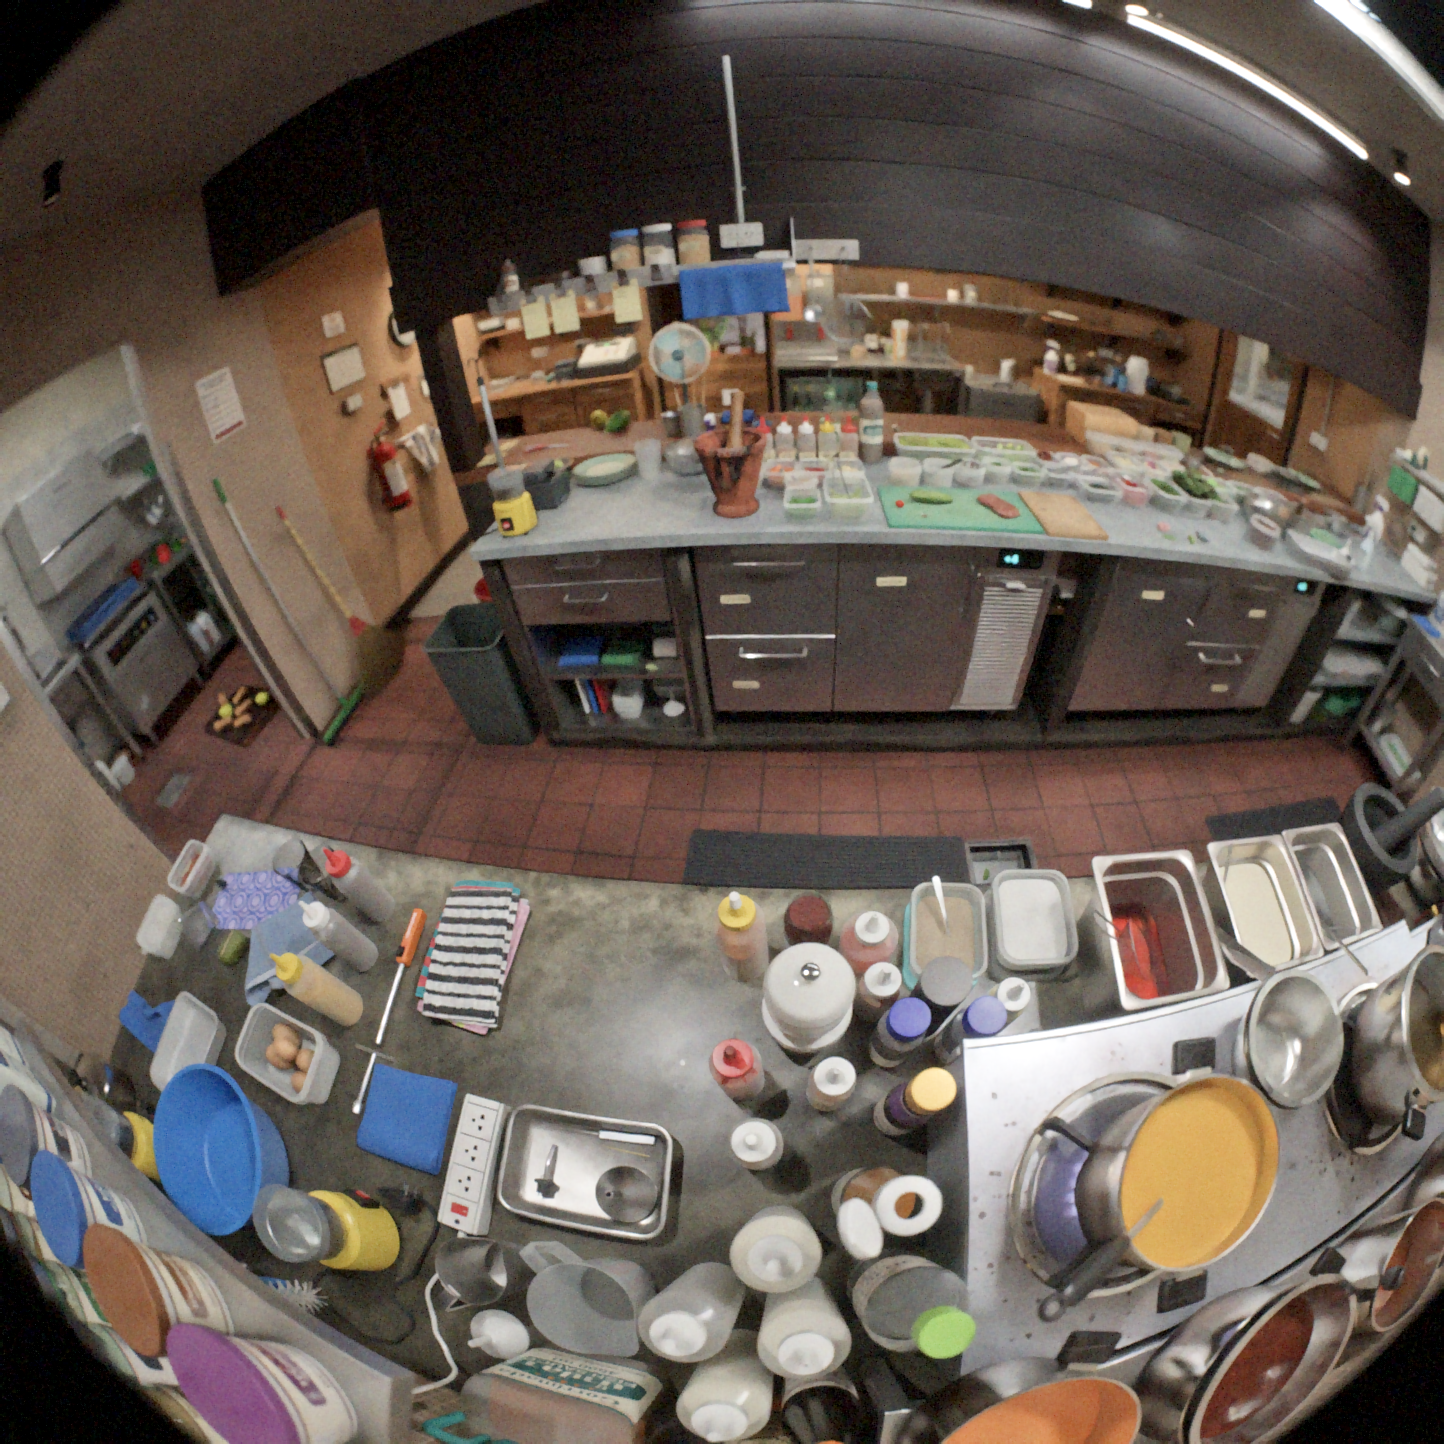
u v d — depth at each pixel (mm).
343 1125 554
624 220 1358
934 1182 472
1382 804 570
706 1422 179
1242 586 1391
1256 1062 319
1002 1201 349
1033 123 973
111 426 2026
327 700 2443
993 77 889
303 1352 92
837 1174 536
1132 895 699
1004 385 3291
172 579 2750
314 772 2186
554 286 1319
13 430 1130
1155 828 1663
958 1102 460
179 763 2280
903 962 744
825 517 1536
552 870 1794
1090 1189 293
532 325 1410
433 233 1346
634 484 1839
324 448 2259
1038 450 1757
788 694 1951
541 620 1804
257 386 1725
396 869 918
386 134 1049
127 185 520
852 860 1746
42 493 1303
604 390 3392
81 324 705
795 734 2066
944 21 774
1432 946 253
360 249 2103
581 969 779
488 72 947
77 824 984
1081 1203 294
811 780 2005
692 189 1284
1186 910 612
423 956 789
